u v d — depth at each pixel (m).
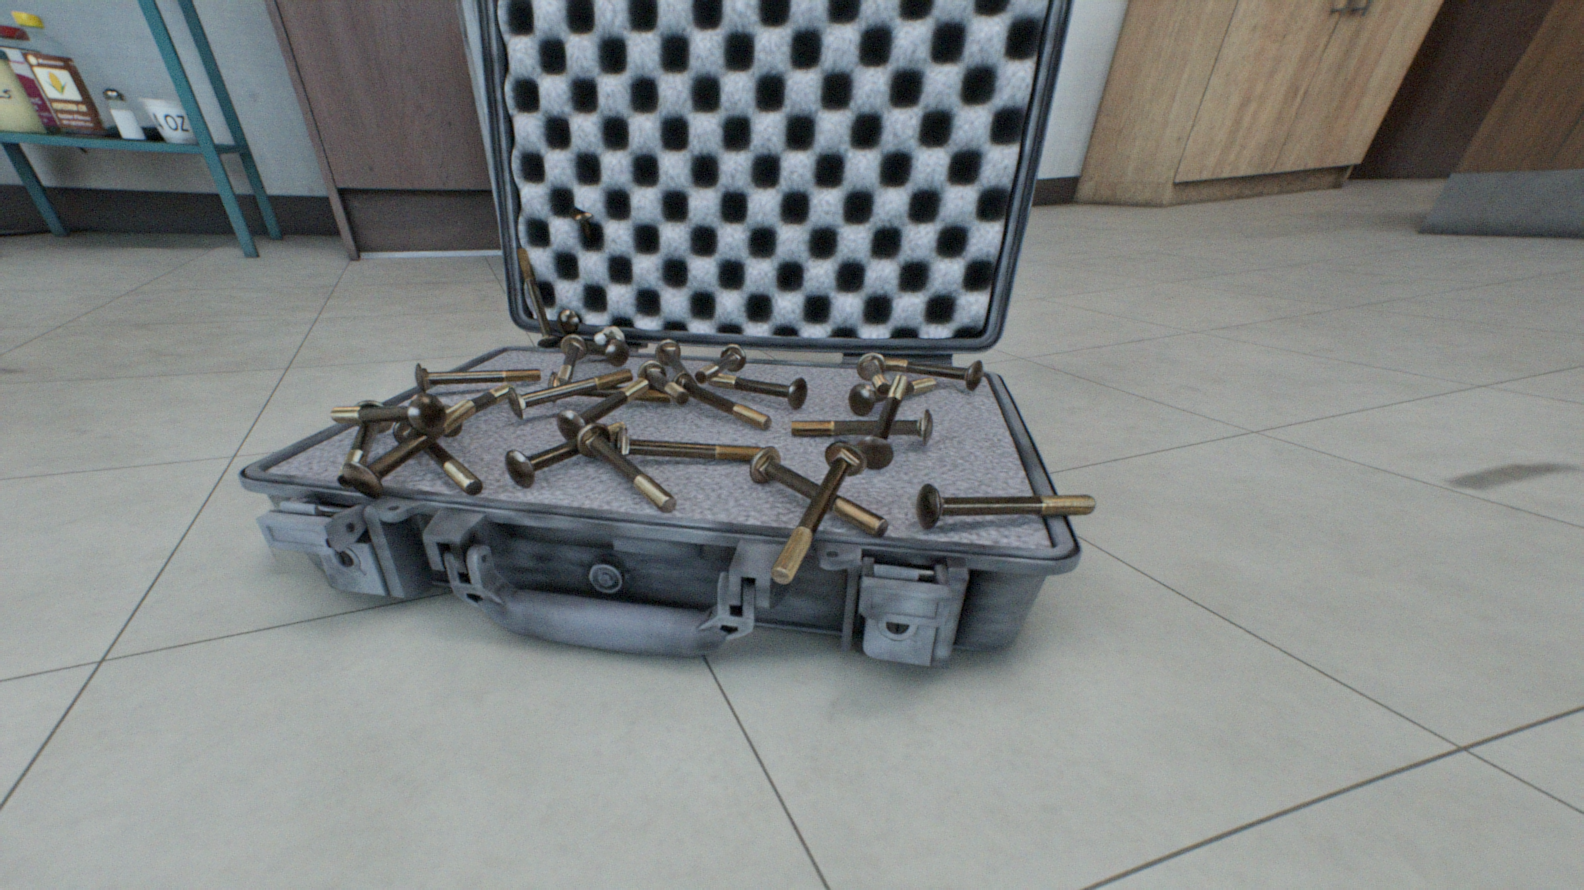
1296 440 0.648
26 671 0.379
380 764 0.317
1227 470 0.594
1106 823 0.289
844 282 0.653
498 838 0.283
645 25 0.621
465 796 0.301
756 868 0.270
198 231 1.960
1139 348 0.940
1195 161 2.528
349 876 0.271
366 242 1.685
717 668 0.372
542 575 0.421
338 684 0.365
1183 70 2.477
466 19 1.136
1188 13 2.443
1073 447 0.643
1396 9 2.531
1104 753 0.322
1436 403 0.723
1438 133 2.854
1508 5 2.675
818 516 0.345
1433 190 2.567
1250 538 0.494
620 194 0.667
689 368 0.637
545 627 0.377
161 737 0.336
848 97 0.601
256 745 0.329
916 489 0.407
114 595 0.439
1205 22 2.399
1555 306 1.044
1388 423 0.679
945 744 0.325
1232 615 0.415
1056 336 1.009
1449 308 1.065
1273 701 0.353
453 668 0.374
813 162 0.618
